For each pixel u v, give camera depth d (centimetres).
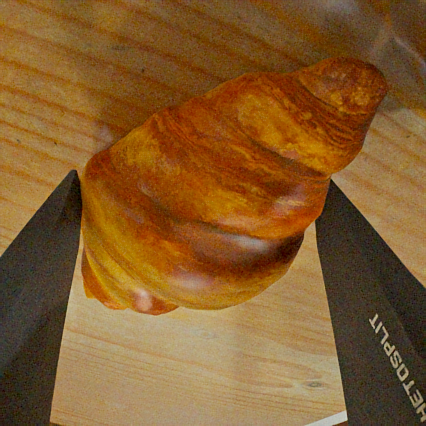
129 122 11.1
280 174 8.4
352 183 12.0
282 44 9.0
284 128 7.8
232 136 8.3
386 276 8.2
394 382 7.6
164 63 9.7
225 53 9.3
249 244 9.3
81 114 11.0
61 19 8.9
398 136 10.6
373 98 7.5
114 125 11.2
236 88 8.4
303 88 7.8
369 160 11.3
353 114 7.7
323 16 8.4
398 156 11.1
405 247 14.0
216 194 8.5
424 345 6.9
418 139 10.5
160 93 10.3
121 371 25.6
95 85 10.2
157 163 8.7
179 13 8.7
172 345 21.6
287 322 18.7
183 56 9.5
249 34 8.9
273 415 30.6
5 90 10.5
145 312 12.5
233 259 9.1
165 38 9.2
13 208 14.3
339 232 9.6
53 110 10.9
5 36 9.2
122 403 31.6
